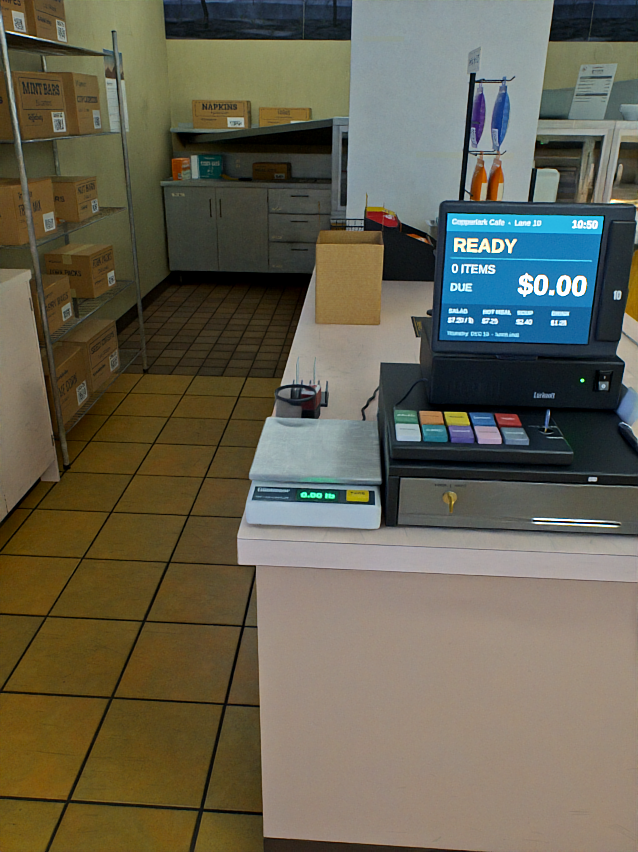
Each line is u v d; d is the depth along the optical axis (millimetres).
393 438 1064
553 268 1109
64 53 3447
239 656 2032
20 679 1943
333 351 1890
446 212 1096
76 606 2228
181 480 2988
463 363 1210
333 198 3965
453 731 1275
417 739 1288
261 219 5904
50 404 3031
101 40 4405
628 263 1092
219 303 5700
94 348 3501
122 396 3848
